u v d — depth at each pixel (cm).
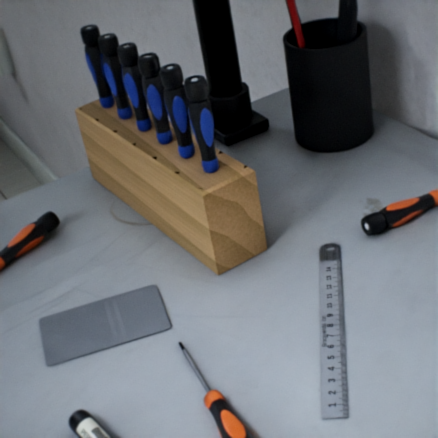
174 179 61.9
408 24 73.1
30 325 61.2
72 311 61.5
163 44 123.1
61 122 194.7
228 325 57.8
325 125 73.6
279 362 54.0
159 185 64.9
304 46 75.1
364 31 71.7
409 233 63.3
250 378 53.2
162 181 64.0
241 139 79.3
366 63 72.5
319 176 72.0
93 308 61.4
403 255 61.2
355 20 69.9
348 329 55.6
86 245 68.7
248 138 79.6
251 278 61.7
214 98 78.5
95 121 71.3
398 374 51.6
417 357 52.5
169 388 53.6
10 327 61.3
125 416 52.2
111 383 54.8
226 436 47.9
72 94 177.1
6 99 240.7
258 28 96.6
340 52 70.1
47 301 63.2
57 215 73.3
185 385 53.6
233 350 55.6
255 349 55.4
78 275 65.4
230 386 52.9
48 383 55.7
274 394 51.8
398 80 77.4
